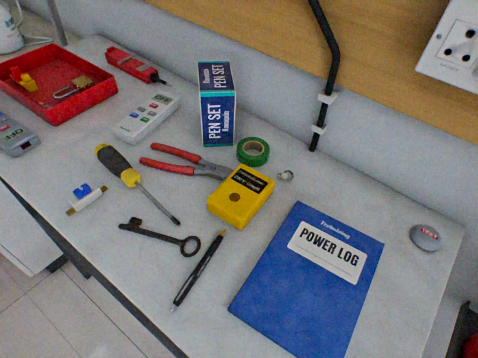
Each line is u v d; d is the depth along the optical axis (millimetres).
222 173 531
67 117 607
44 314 1221
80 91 666
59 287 1292
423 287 436
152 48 739
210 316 393
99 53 780
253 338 380
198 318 391
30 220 1097
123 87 694
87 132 595
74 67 727
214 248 444
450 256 470
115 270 424
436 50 340
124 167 510
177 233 467
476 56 321
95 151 528
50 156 550
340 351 367
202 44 629
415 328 399
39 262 1231
